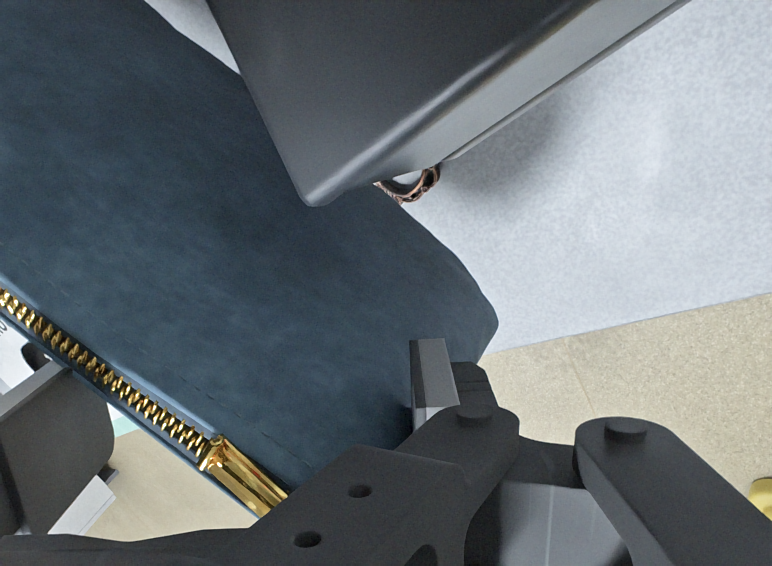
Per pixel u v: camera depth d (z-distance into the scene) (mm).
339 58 97
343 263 164
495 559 90
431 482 64
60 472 120
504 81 100
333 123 103
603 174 236
